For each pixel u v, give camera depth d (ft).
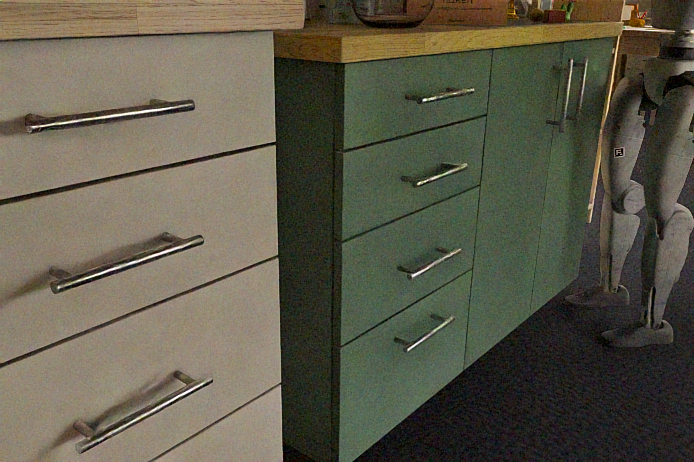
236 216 2.602
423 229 3.922
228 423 2.855
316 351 3.651
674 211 5.502
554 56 4.841
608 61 5.791
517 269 5.256
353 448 3.881
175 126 2.274
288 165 3.408
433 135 3.759
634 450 4.515
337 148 3.169
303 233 3.469
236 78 2.437
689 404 5.044
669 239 5.531
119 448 2.413
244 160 2.565
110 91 2.051
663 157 5.258
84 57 1.959
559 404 5.014
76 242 2.081
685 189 10.866
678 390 5.224
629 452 4.494
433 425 4.741
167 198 2.319
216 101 2.389
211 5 2.155
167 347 2.481
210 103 2.369
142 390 2.434
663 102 5.305
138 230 2.255
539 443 4.569
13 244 1.924
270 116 2.620
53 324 2.086
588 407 4.984
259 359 2.918
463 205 4.257
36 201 1.948
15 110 1.839
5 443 2.052
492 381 5.300
